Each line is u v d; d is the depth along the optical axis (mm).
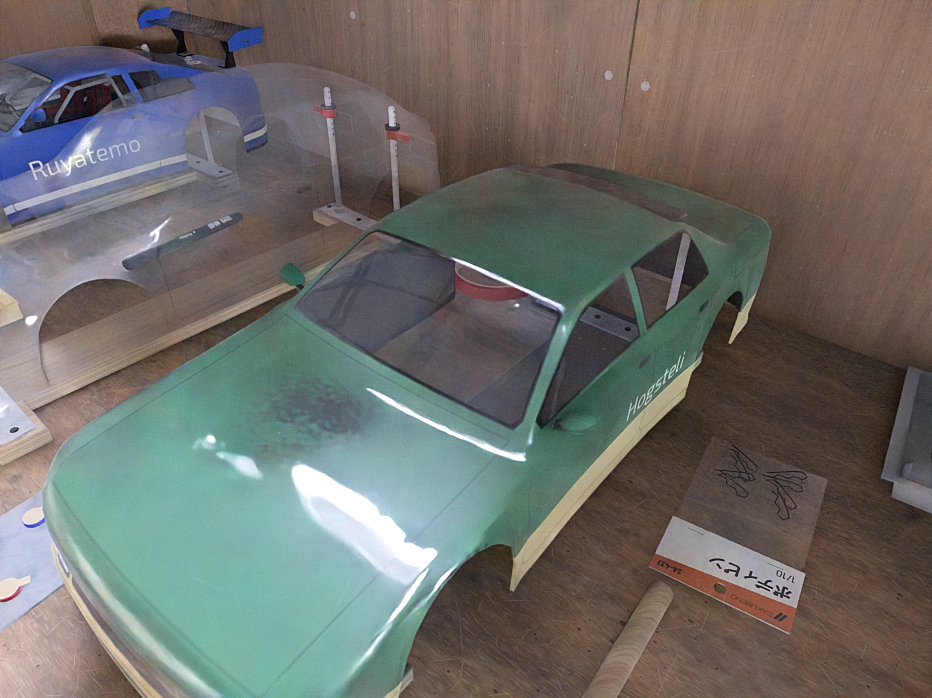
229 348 347
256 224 724
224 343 352
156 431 301
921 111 448
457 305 322
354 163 864
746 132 528
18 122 601
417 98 741
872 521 403
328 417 299
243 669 220
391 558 247
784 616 349
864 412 484
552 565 376
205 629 230
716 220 451
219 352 345
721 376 516
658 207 393
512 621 348
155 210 750
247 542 253
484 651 334
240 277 600
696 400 493
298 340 345
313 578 241
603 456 345
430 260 342
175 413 310
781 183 527
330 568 244
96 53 686
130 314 549
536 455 282
